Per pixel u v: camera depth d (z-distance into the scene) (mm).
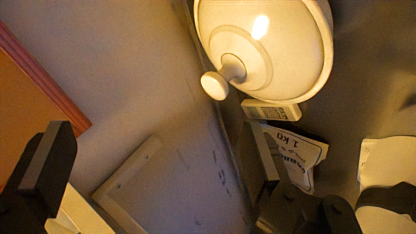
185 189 723
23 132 344
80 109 407
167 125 575
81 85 395
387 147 466
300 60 327
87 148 440
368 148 528
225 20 340
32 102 339
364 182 464
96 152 457
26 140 350
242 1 317
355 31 383
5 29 289
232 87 664
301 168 672
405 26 337
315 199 107
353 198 693
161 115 549
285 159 703
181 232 791
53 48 348
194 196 775
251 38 327
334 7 378
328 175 692
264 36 320
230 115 705
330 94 495
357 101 467
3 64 302
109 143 472
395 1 325
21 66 312
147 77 486
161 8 457
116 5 394
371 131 495
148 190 602
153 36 465
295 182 800
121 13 404
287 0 296
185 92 583
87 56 387
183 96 582
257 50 330
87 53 385
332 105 512
